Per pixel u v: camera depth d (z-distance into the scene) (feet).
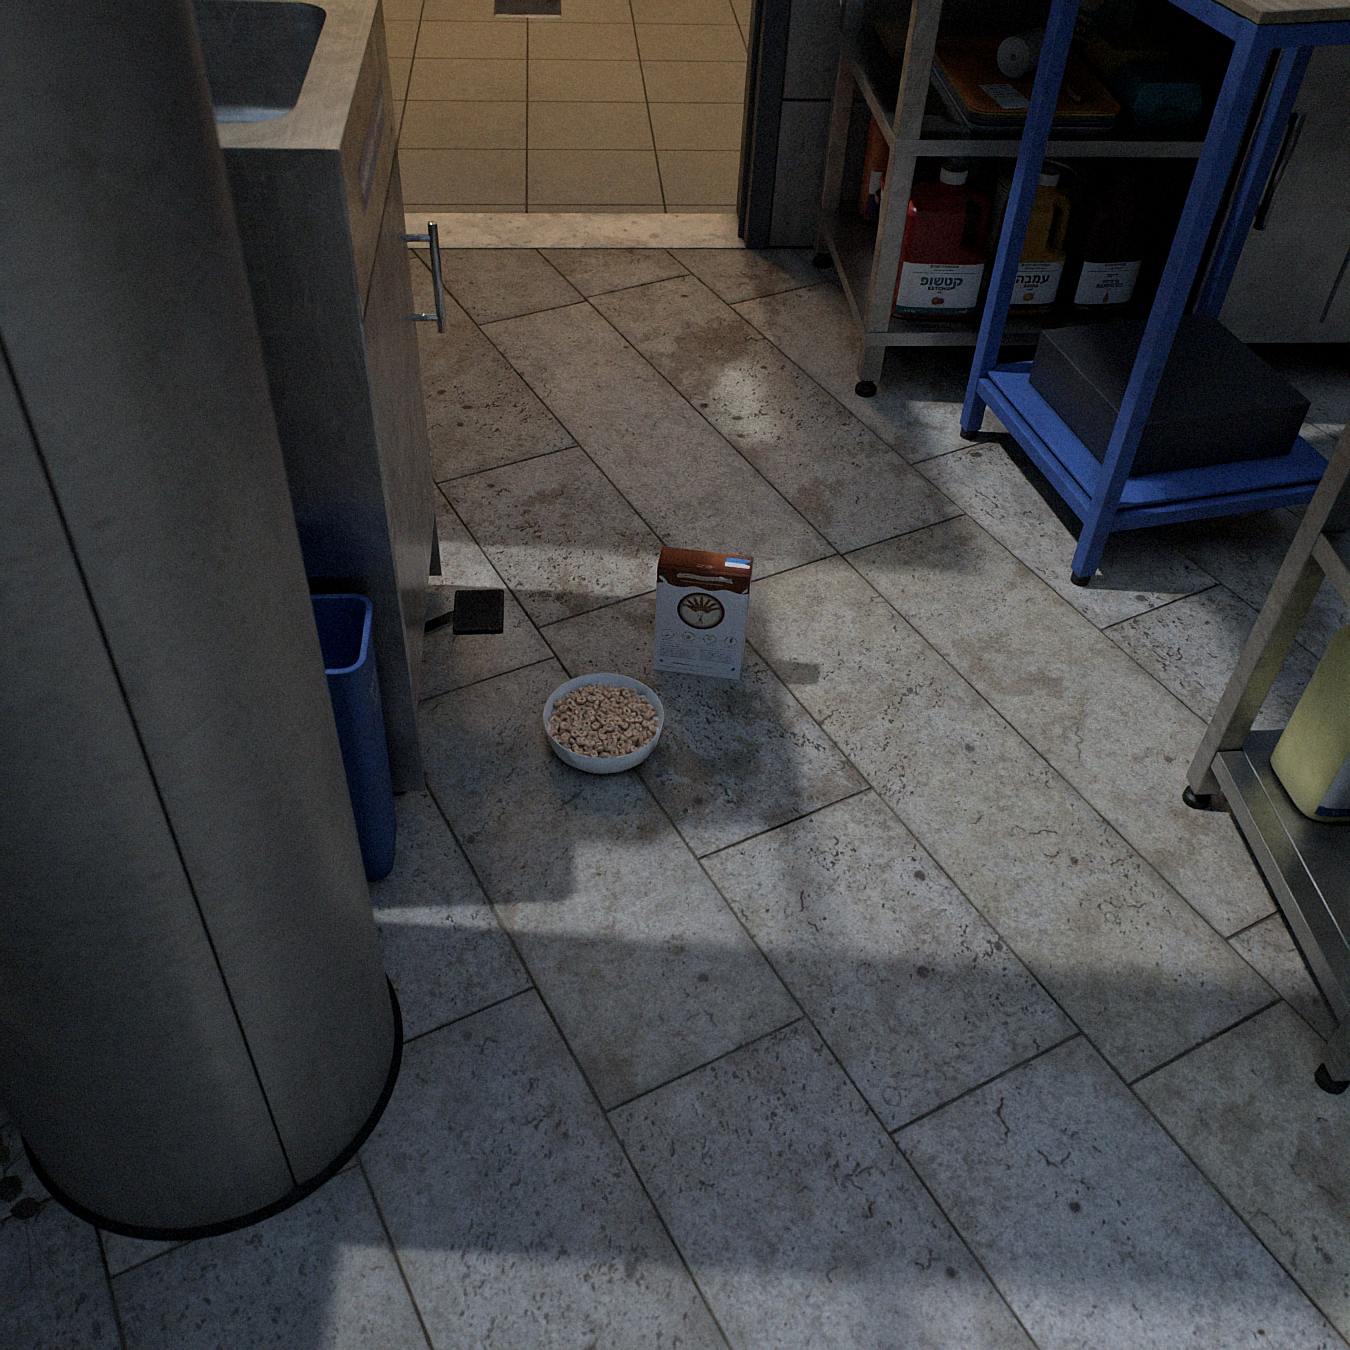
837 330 9.021
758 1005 5.134
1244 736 5.632
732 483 7.670
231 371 2.792
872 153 8.900
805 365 8.668
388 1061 4.815
